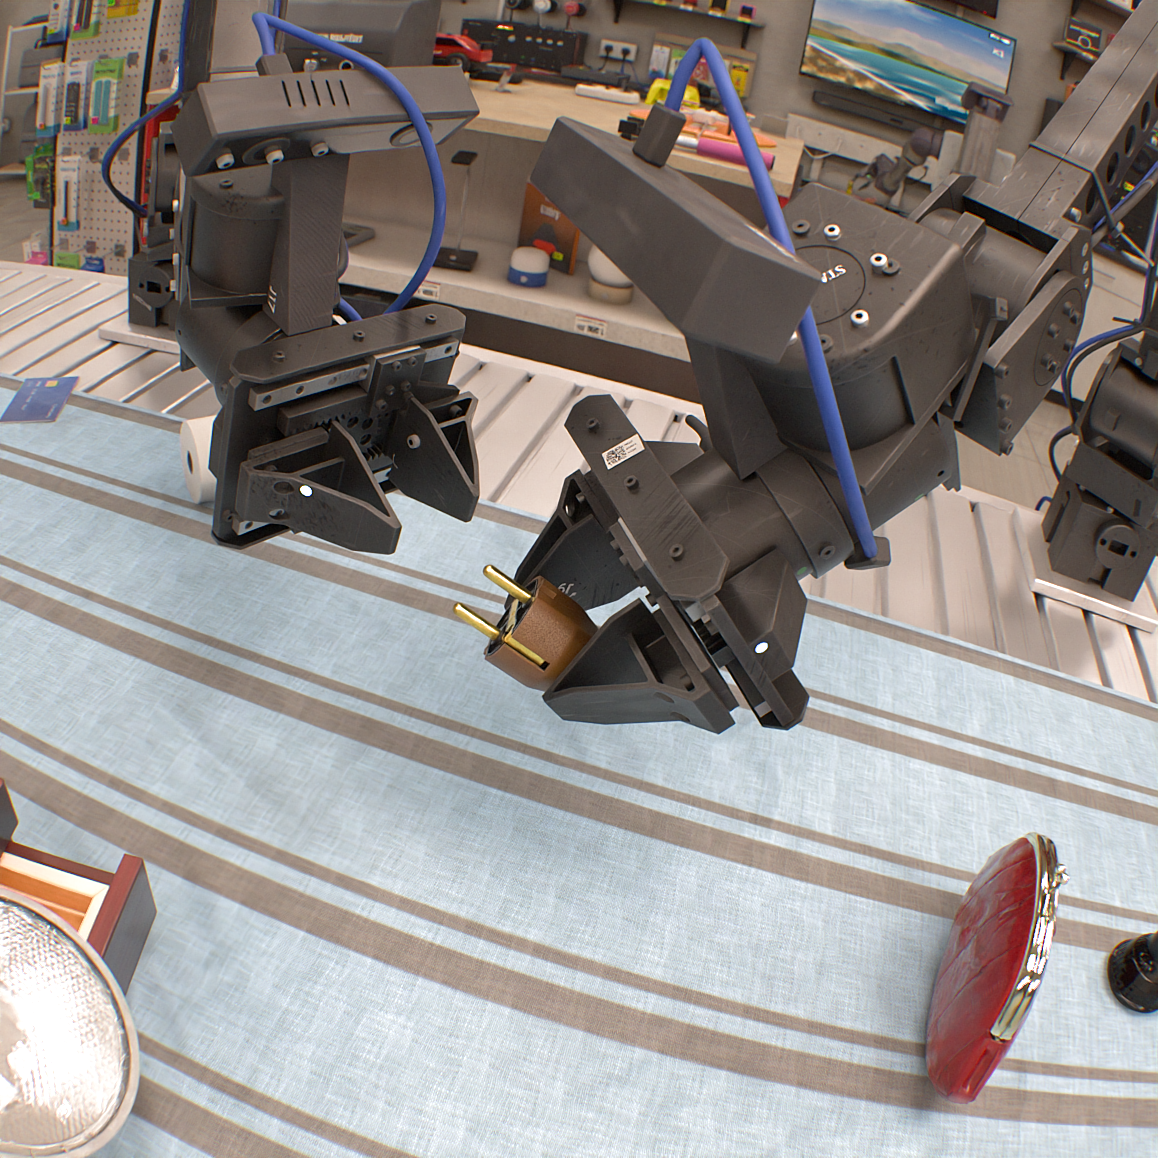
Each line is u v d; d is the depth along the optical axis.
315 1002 0.350
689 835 0.455
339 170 0.354
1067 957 0.412
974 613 0.661
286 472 0.365
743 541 0.319
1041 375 0.328
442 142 0.378
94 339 0.817
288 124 0.300
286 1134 0.300
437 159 0.351
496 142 1.775
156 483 0.630
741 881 0.436
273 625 0.531
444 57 1.765
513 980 0.375
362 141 0.341
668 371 1.951
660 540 0.300
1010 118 3.670
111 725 0.447
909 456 0.313
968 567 0.715
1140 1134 0.318
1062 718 0.574
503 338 2.006
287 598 0.553
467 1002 0.363
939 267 0.253
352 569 0.586
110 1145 0.274
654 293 0.225
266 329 0.384
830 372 0.257
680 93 0.251
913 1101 0.343
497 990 0.370
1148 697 0.611
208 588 0.548
